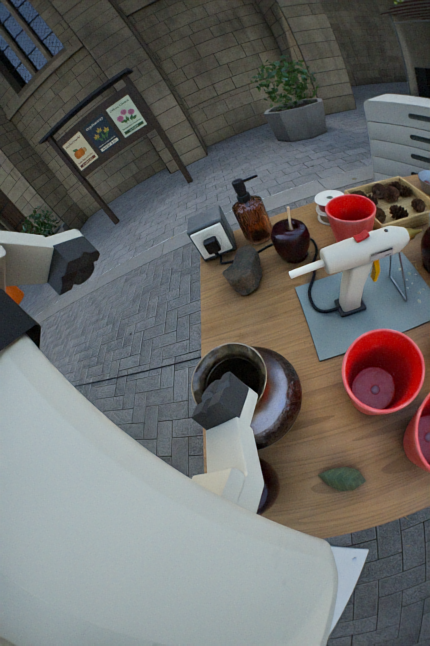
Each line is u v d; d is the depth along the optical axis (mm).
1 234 53
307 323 411
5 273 57
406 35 1506
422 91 2456
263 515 255
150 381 1546
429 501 155
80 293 3006
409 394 205
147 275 2373
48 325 3004
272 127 3110
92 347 2108
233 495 52
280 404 251
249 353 263
